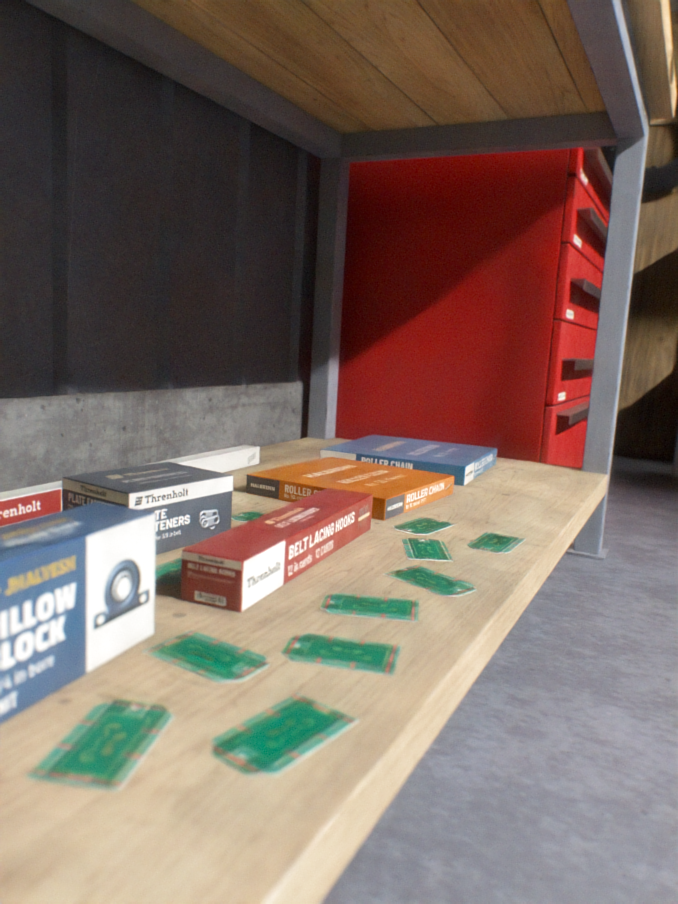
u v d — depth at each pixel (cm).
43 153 100.3
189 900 29.9
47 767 38.1
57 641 45.7
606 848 59.6
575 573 133.5
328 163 160.8
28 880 30.4
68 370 106.8
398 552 81.1
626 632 106.4
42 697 45.0
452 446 144.6
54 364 106.1
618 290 137.0
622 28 91.0
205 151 131.5
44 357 104.5
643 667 94.7
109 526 49.5
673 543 159.2
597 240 188.6
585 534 144.7
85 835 33.3
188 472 83.4
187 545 78.9
